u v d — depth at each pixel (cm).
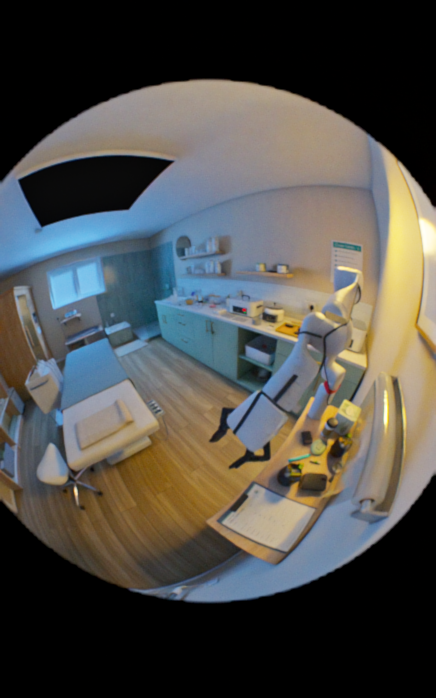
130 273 356.5
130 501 76.3
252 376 205.1
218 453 125.4
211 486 96.0
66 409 89.8
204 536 54.0
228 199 160.3
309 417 70.4
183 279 303.2
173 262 308.0
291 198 110.2
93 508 57.7
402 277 32.4
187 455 124.6
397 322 40.1
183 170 84.5
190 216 224.7
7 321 110.3
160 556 31.8
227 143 48.4
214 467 112.6
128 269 349.1
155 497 84.3
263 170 81.4
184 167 79.7
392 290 48.6
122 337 345.4
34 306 202.5
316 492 34.1
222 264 220.6
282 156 53.9
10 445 54.6
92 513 52.3
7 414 87.3
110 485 85.8
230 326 176.4
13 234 45.3
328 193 78.8
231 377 207.0
